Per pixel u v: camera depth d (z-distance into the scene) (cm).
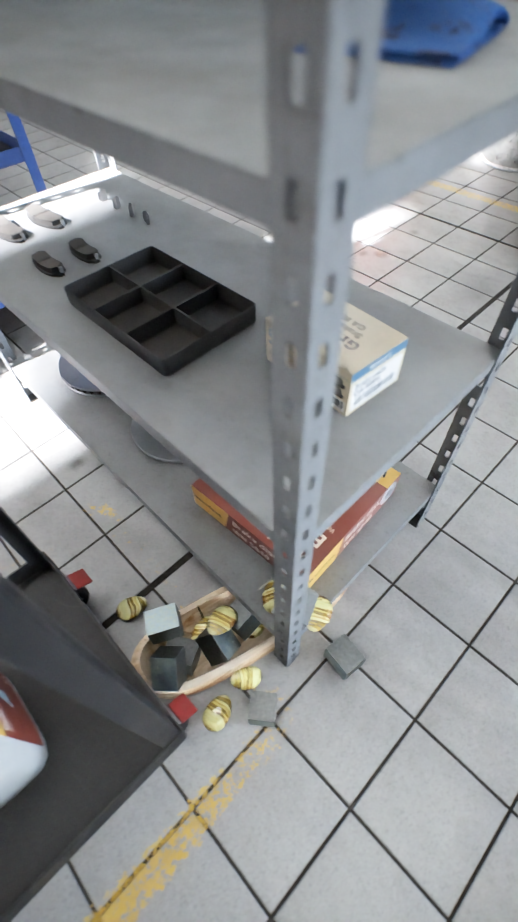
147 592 105.0
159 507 102.1
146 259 90.7
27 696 79.1
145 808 80.5
